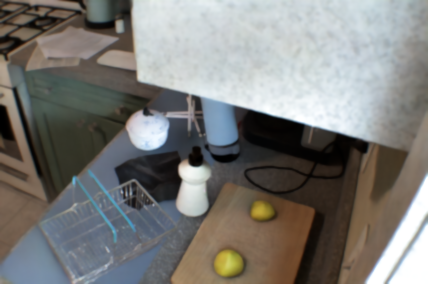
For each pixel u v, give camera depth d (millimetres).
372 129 353
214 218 842
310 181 972
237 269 724
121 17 1593
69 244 791
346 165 1024
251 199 889
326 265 718
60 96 1535
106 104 1457
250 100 389
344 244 699
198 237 800
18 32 1752
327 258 745
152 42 394
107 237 813
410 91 316
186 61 392
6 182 2079
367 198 613
